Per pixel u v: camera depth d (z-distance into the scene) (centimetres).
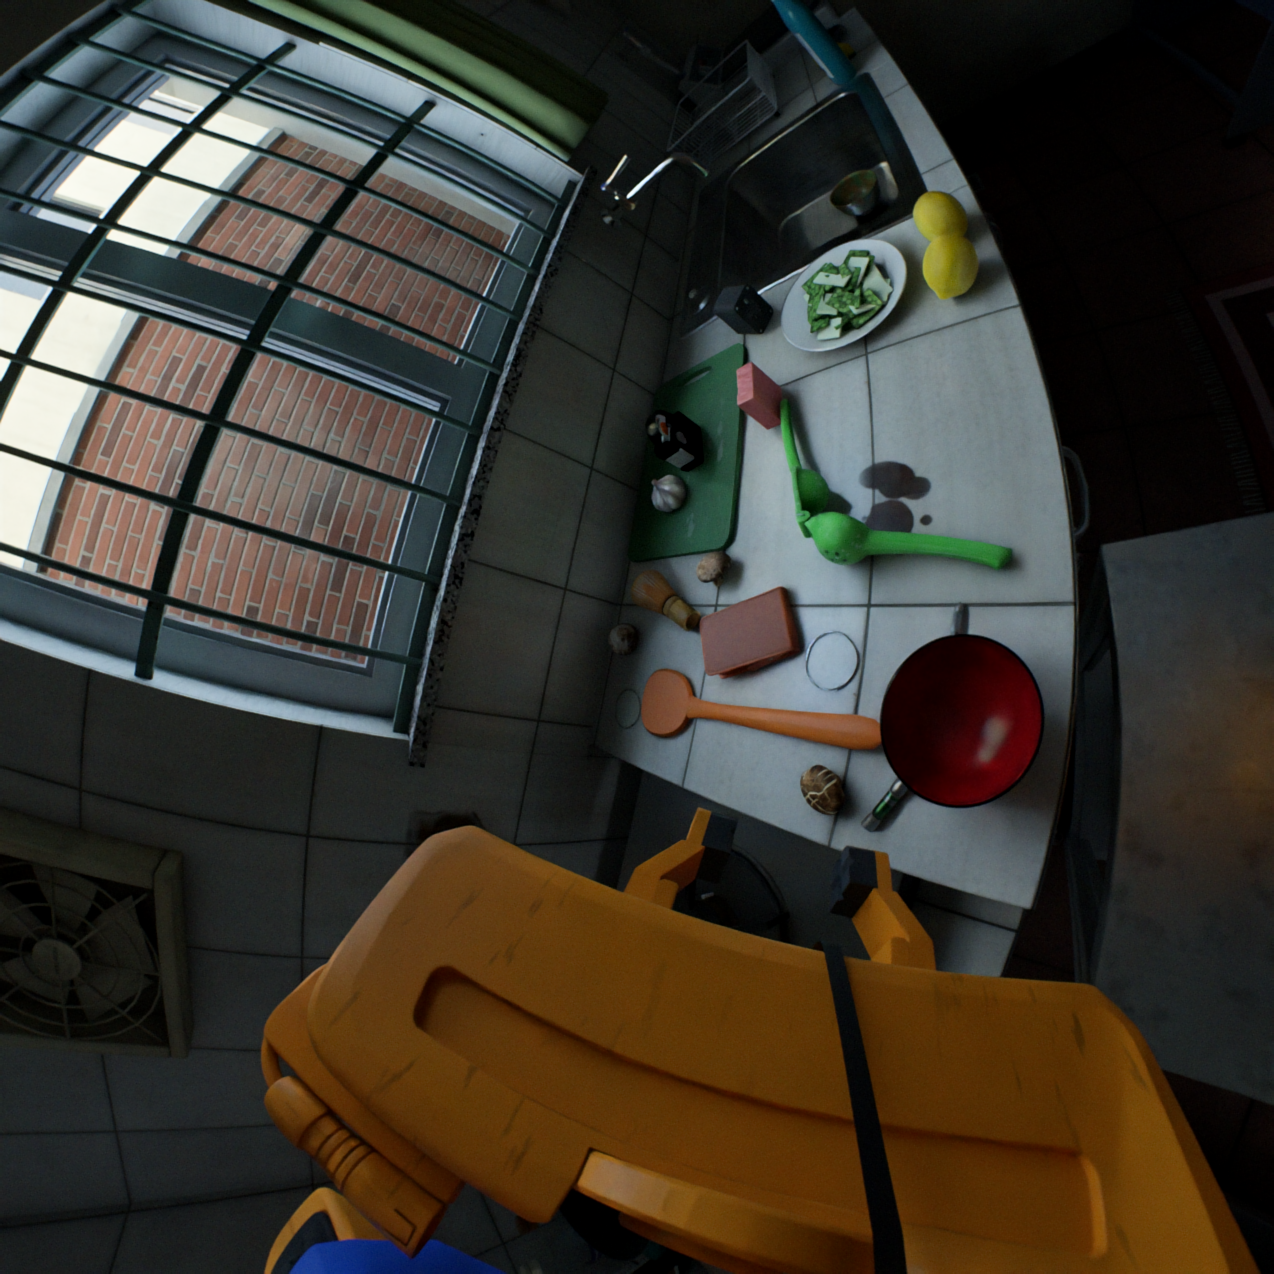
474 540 58.3
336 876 44.9
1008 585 26.5
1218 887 9.3
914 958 7.4
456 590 55.1
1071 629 21.6
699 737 50.1
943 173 33.2
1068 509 23.0
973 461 30.6
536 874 9.9
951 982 6.0
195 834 35.6
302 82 45.2
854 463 41.5
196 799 36.3
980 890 21.5
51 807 25.1
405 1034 5.7
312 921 42.1
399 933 7.8
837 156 62.4
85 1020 19.8
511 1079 5.3
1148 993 10.0
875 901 9.6
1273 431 28.1
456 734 55.8
